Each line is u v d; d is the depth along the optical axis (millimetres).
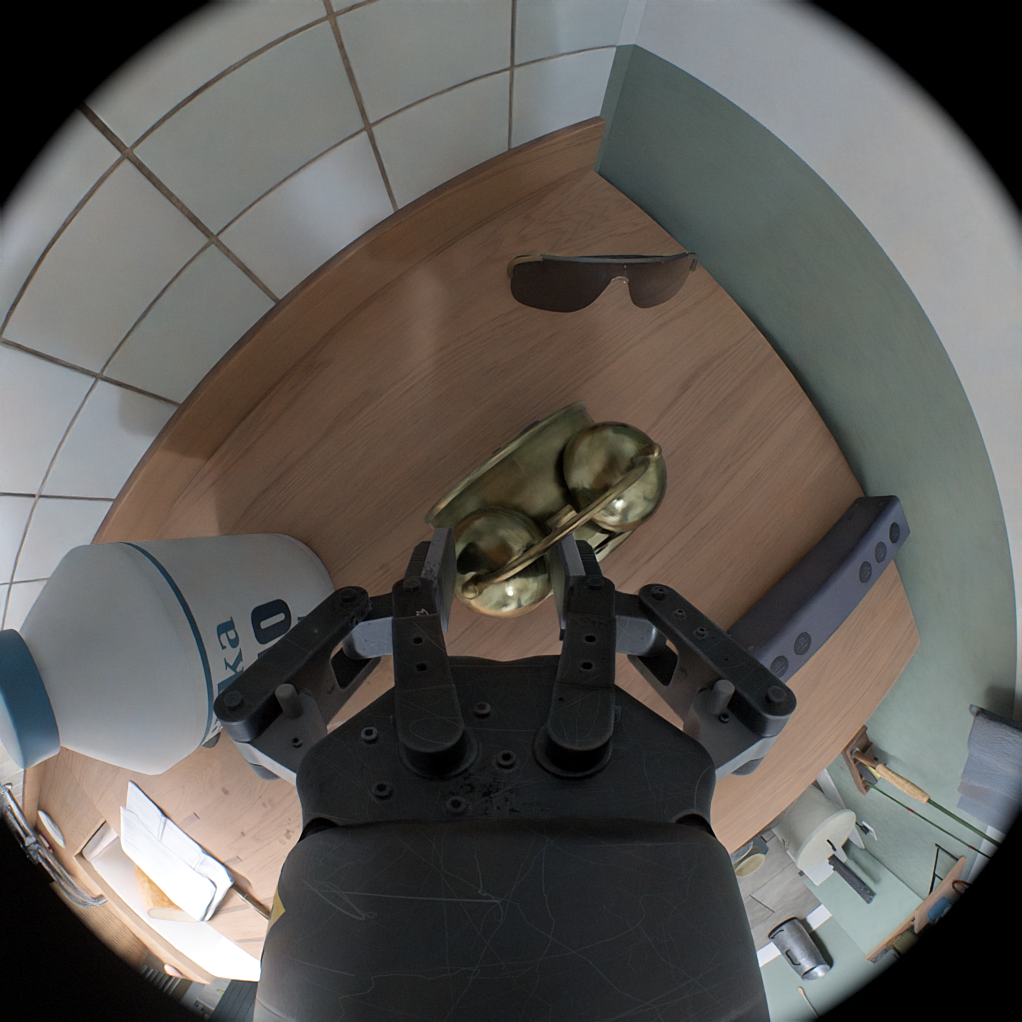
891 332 202
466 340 304
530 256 248
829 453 309
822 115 114
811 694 305
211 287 173
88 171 51
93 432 166
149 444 226
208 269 161
